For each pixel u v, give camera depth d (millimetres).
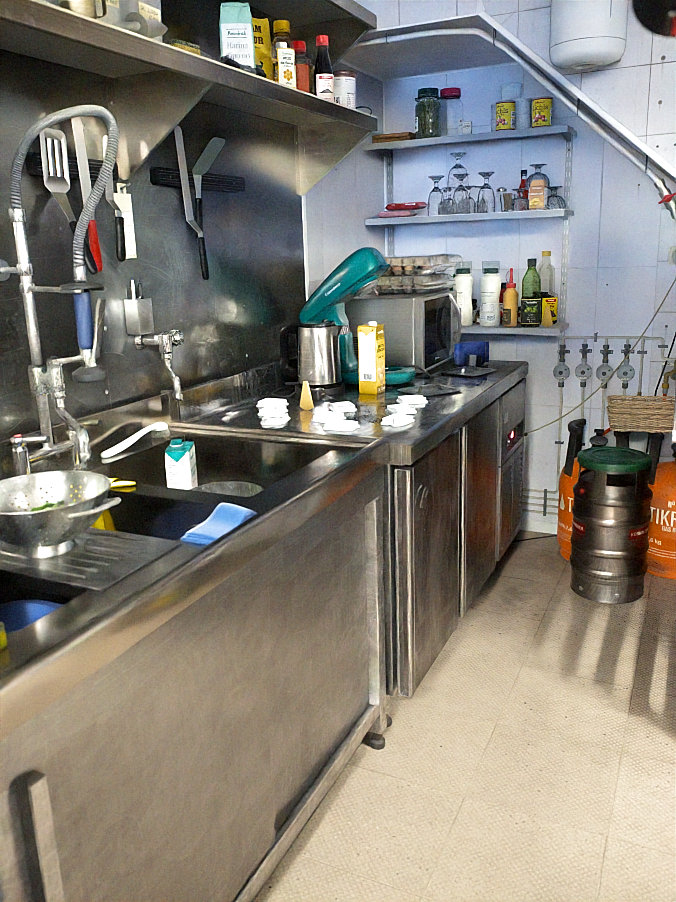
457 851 1722
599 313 3243
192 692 1242
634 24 2290
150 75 1843
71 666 953
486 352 3047
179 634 1179
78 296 1429
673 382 3137
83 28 1398
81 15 1391
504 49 2499
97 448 1904
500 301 3314
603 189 3122
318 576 1675
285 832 1580
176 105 1832
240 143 2419
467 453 2379
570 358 3338
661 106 2311
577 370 3288
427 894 1611
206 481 2080
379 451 1836
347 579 1822
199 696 1261
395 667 2072
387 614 2017
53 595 1693
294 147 2730
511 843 1739
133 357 2040
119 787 1093
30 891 944
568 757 2020
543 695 2298
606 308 3226
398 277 2949
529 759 2017
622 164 3070
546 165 3193
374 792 1916
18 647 976
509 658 2507
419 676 2108
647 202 3065
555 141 3156
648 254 3108
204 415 2255
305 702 1665
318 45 2315
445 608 2290
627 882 1623
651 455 3007
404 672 2080
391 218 3274
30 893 944
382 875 1663
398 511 1942
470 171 3330
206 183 2239
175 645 1171
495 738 2107
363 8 2460
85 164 1802
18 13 1268
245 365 2547
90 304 1444
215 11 2248
